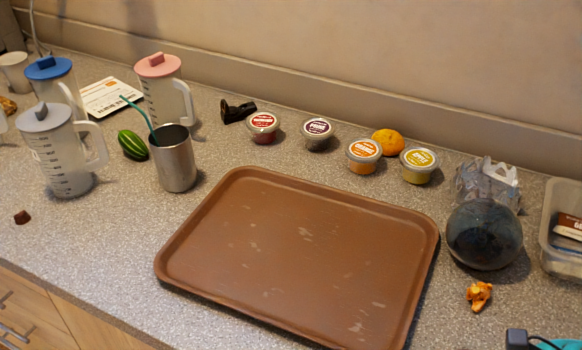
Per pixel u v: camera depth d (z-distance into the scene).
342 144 1.082
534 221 0.885
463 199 0.893
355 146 0.999
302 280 0.796
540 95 0.907
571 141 0.915
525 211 0.906
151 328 0.741
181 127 0.957
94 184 1.003
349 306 0.756
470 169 1.002
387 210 0.900
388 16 0.957
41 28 1.491
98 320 0.940
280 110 1.195
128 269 0.830
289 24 1.077
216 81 1.268
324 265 0.819
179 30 1.245
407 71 1.008
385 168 1.013
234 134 1.124
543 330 0.718
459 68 0.951
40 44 1.496
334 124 1.060
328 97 1.125
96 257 0.852
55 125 0.866
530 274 0.796
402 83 1.030
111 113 1.209
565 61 0.852
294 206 0.930
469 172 0.954
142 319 0.753
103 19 1.357
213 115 1.188
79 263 0.843
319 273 0.806
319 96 1.136
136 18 1.293
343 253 0.837
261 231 0.883
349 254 0.835
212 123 1.161
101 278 0.817
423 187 0.965
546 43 0.849
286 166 1.029
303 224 0.893
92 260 0.848
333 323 0.734
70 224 0.917
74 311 0.981
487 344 0.703
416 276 0.789
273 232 0.880
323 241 0.860
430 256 0.803
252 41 1.154
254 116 1.096
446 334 0.718
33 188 1.000
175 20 1.231
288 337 0.722
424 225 0.871
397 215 0.894
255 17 1.109
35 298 1.062
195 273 0.814
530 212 0.903
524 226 0.877
